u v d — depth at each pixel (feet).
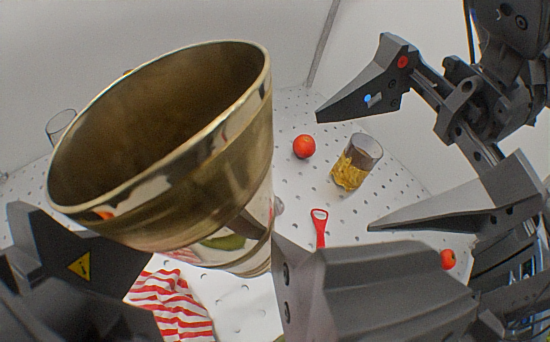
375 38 1.799
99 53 0.988
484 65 0.246
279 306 0.235
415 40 1.472
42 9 0.398
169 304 0.724
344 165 1.511
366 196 1.640
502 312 0.405
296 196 1.502
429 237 1.492
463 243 1.501
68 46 0.753
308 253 0.222
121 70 1.219
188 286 0.905
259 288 0.998
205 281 0.951
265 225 0.304
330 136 2.092
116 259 0.209
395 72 0.383
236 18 1.537
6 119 0.550
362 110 0.440
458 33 1.105
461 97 0.265
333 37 2.206
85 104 1.151
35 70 0.623
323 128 2.162
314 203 1.477
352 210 1.508
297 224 1.330
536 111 0.224
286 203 1.424
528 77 0.197
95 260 0.171
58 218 0.822
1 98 0.436
